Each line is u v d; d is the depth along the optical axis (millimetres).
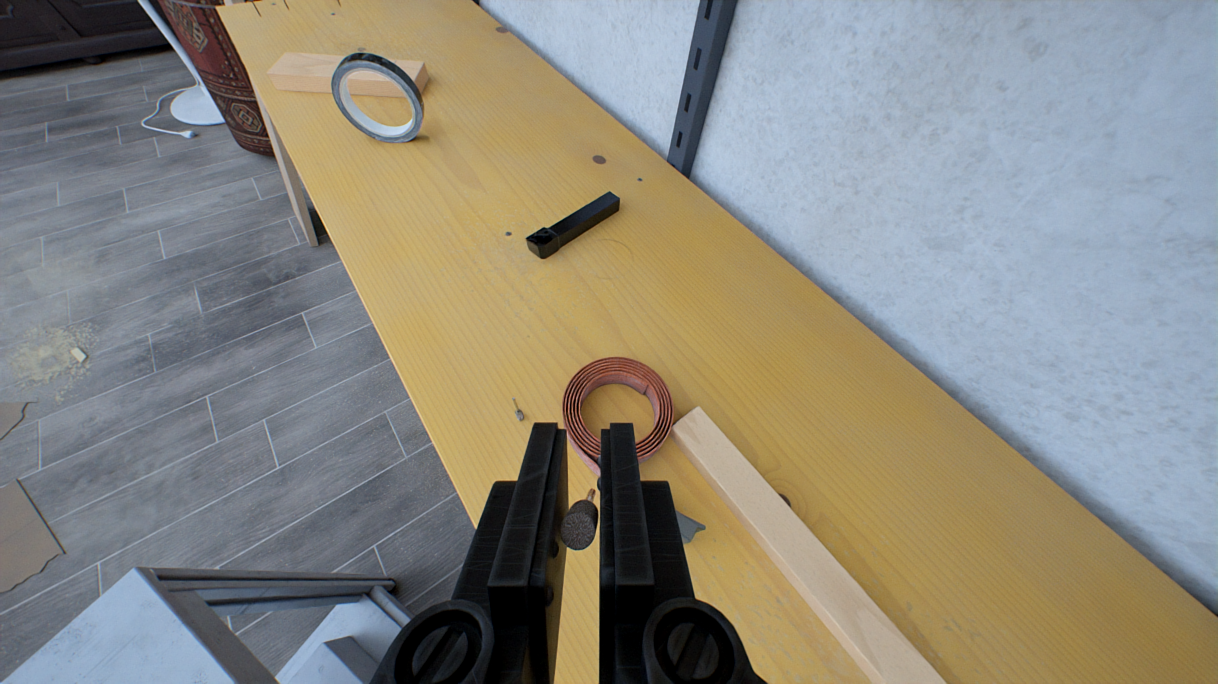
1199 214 250
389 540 1029
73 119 1845
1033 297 336
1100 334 313
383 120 594
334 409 1203
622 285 455
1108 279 295
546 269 460
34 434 1106
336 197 499
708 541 319
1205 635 308
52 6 1897
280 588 594
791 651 284
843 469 358
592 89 697
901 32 324
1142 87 245
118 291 1370
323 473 1105
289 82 608
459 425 355
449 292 433
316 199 495
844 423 382
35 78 1995
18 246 1441
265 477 1089
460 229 484
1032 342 352
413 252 459
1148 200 263
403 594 970
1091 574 326
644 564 53
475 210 504
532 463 72
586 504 80
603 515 62
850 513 338
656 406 361
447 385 375
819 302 462
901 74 337
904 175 371
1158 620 311
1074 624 306
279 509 1050
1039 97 281
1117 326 303
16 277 1371
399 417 1204
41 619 899
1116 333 305
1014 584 318
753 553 316
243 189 1679
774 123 451
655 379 369
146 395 1186
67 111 1873
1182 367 286
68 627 396
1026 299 341
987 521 343
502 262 461
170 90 2022
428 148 565
